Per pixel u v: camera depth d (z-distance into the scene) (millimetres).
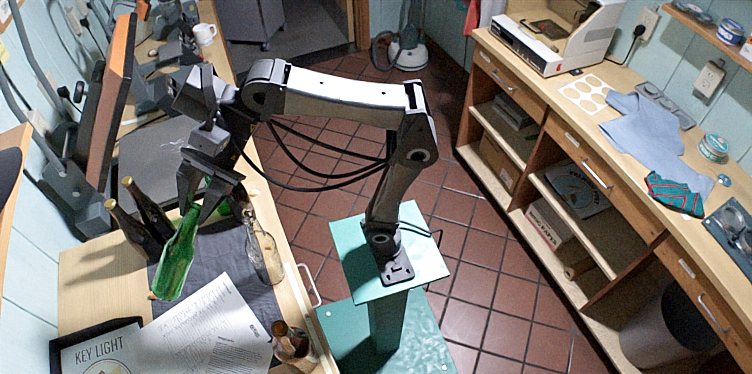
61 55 1275
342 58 2914
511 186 1948
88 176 913
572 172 1628
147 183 1104
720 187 1043
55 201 998
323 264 1864
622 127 1173
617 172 1118
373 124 566
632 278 1650
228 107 538
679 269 990
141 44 1863
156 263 916
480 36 1543
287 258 930
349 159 2272
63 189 969
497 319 1674
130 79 757
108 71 752
